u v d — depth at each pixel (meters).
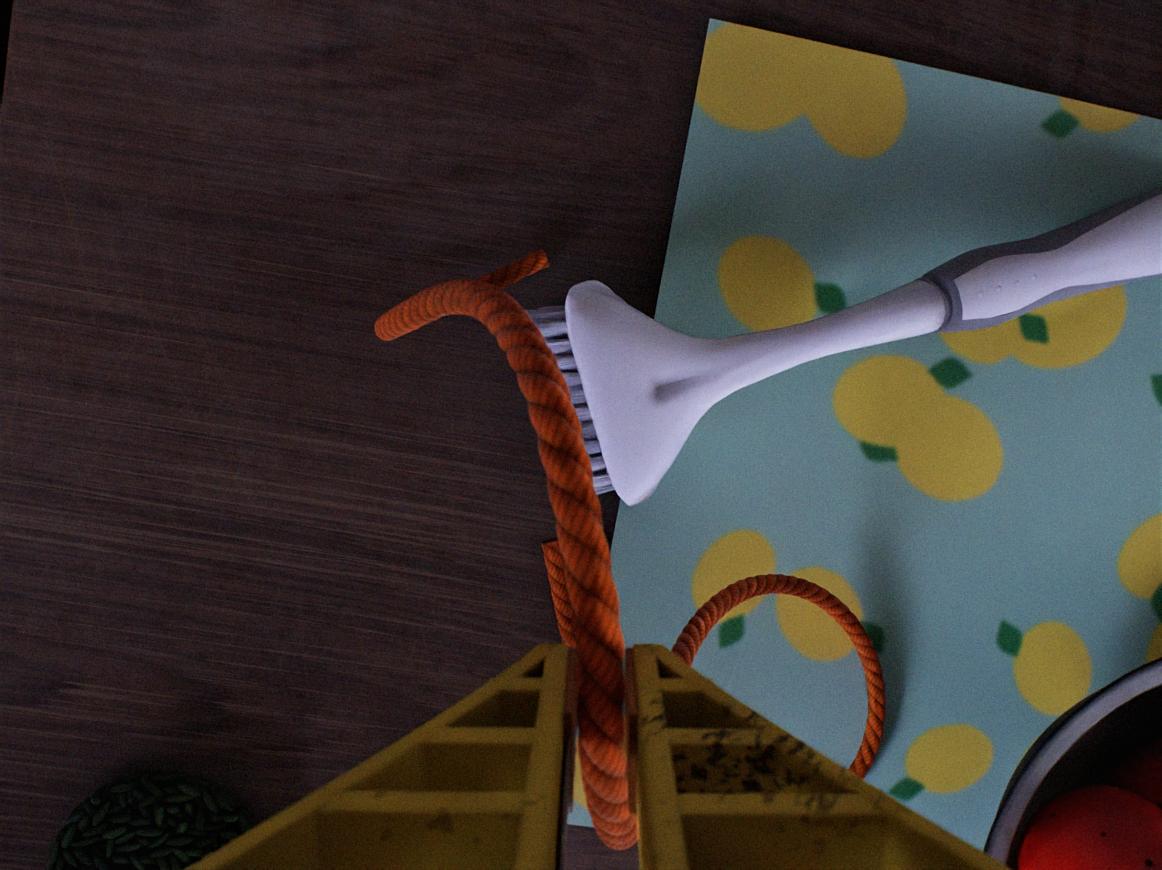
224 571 0.320
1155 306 0.333
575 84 0.309
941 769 0.350
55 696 0.321
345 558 0.323
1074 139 0.322
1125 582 0.346
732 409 0.325
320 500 0.320
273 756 0.331
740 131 0.312
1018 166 0.322
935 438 0.332
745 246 0.317
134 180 0.301
